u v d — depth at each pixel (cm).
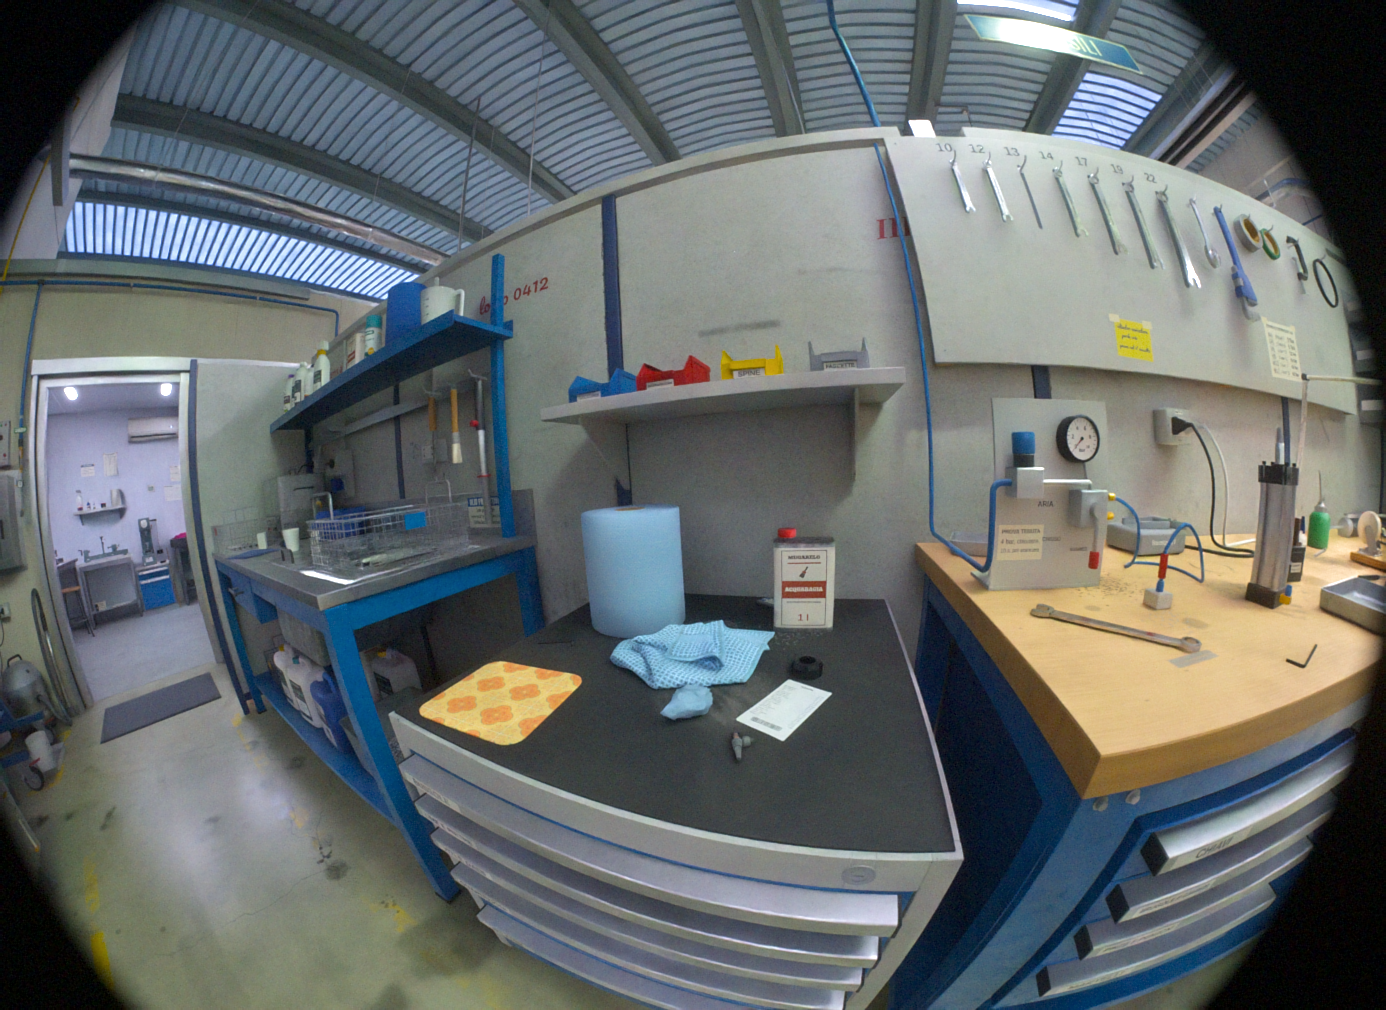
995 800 41.1
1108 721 16.5
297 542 115.3
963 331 66.3
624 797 35.2
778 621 74.1
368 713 64.4
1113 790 13.5
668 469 101.2
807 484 88.9
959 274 64.0
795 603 72.5
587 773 38.9
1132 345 48.5
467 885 45.8
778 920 24.4
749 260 85.4
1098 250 47.3
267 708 143.6
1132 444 55.3
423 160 484.8
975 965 19.2
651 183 91.8
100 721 70.7
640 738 45.3
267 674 145.4
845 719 44.4
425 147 458.8
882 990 41.8
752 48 320.9
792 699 50.5
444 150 475.1
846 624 73.5
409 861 81.0
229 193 150.7
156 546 275.6
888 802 29.6
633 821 32.4
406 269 818.8
